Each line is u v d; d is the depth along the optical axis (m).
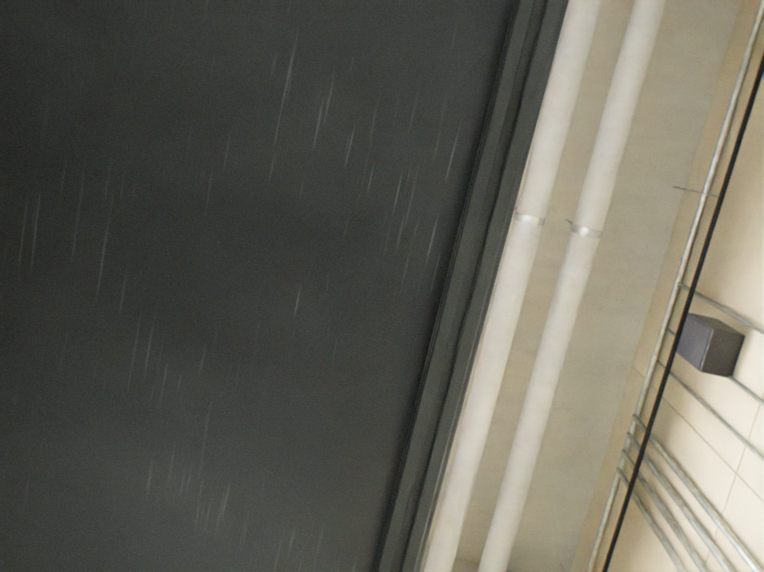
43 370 0.700
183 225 0.669
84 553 0.738
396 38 0.633
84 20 0.636
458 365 0.654
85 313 0.688
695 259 2.878
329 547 0.730
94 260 0.678
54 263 0.679
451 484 3.004
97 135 0.655
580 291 2.821
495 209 0.625
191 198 0.664
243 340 0.690
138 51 0.640
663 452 2.702
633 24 2.637
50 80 0.647
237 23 0.633
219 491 0.721
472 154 0.650
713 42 3.010
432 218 0.663
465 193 0.657
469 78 0.638
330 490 0.718
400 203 0.661
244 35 0.635
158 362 0.696
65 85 0.647
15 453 0.718
